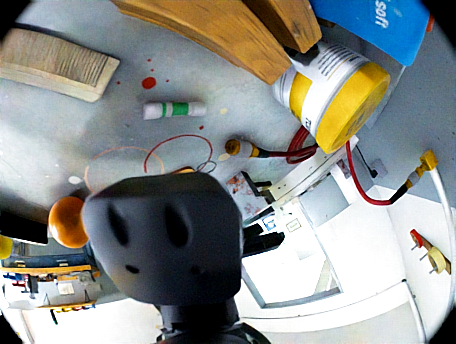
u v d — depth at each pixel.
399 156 0.214
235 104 0.145
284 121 0.215
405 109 0.103
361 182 0.755
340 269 0.782
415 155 0.129
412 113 0.087
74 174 0.095
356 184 0.231
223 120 0.159
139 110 0.097
